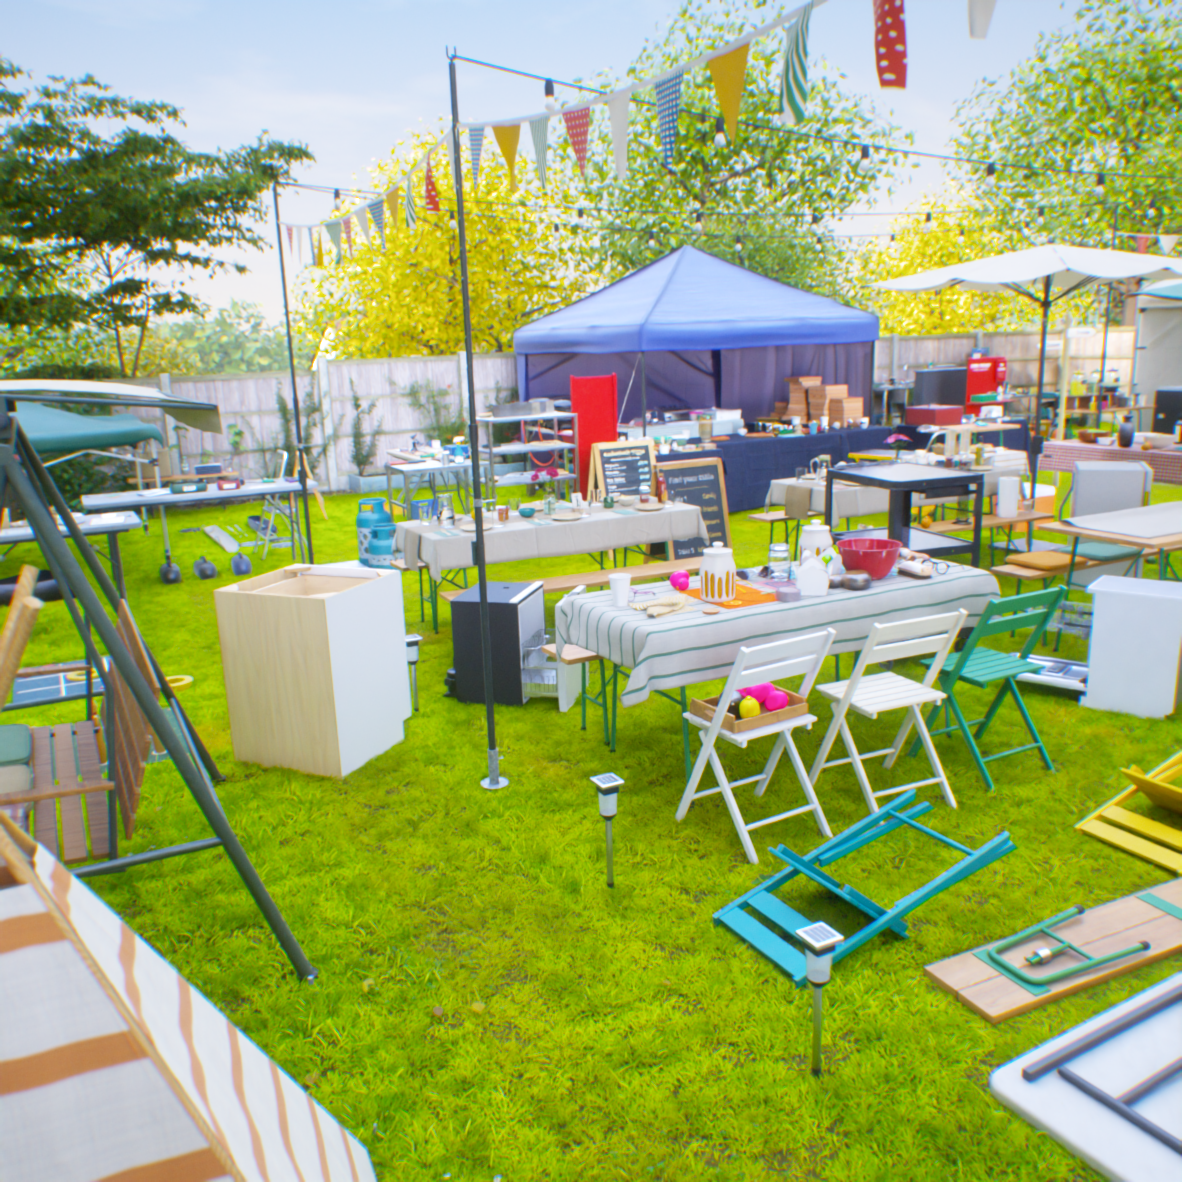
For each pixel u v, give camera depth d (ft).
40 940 4.594
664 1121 8.479
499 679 17.980
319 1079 9.116
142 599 26.833
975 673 14.387
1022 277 24.527
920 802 13.909
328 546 33.159
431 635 22.600
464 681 18.174
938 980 10.068
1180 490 37.797
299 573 17.122
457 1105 8.726
